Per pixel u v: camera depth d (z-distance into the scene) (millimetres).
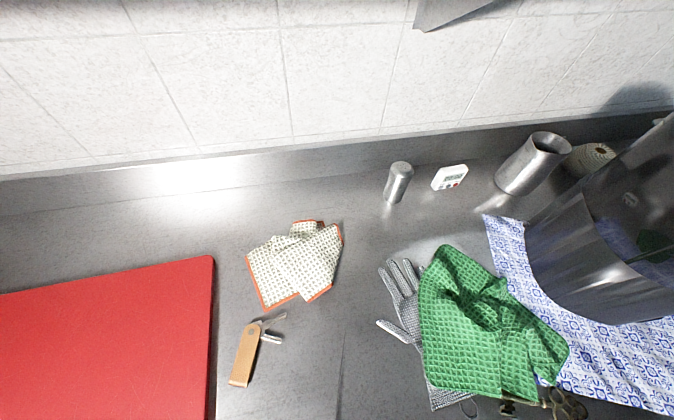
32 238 500
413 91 486
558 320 419
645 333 409
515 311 425
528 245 490
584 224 378
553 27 434
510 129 598
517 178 554
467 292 444
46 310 403
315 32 374
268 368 372
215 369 371
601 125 649
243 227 523
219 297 435
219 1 325
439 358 376
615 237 331
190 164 510
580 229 382
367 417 340
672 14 454
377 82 458
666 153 293
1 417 323
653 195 296
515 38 437
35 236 503
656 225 290
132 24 329
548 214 462
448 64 454
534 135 538
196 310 407
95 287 427
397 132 565
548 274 430
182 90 407
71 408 330
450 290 437
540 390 361
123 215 537
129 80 381
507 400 344
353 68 429
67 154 462
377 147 567
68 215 535
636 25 459
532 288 452
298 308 425
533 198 584
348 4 353
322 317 417
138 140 465
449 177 559
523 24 420
